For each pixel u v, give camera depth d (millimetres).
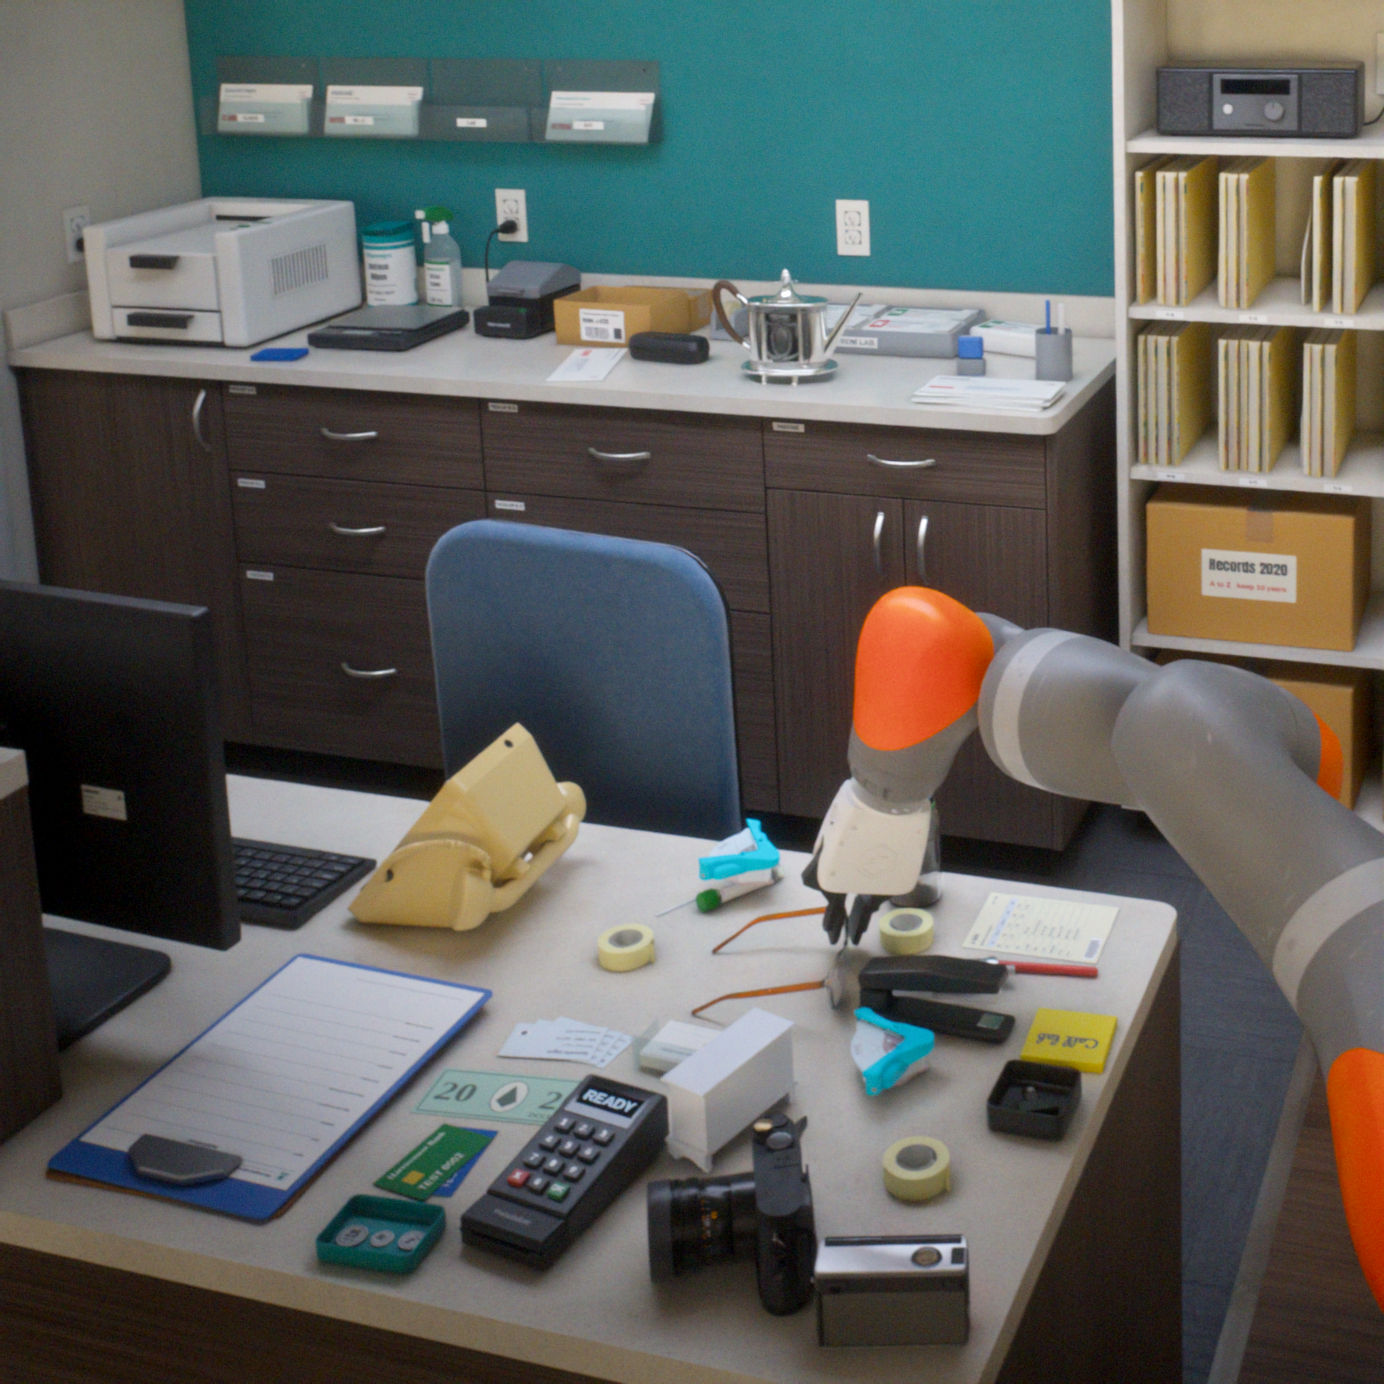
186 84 4344
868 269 3960
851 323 3739
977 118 3836
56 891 1828
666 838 2170
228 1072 1733
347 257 4139
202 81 4349
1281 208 3677
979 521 3346
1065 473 3342
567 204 4135
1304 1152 2748
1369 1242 1172
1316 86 3357
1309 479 3416
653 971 1904
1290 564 3458
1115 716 1614
